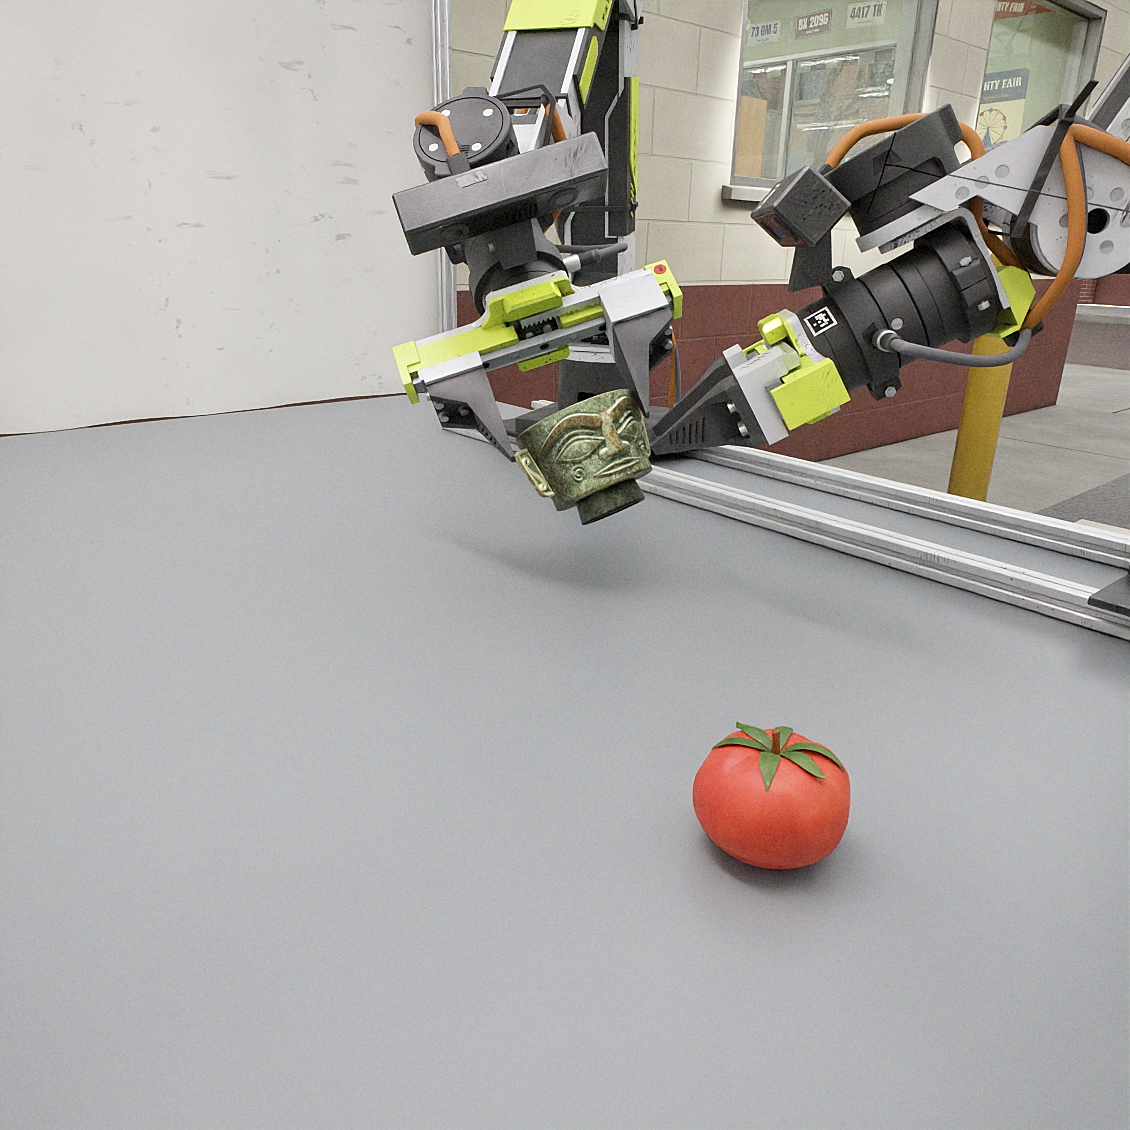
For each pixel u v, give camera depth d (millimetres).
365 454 921
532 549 649
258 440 973
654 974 274
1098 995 270
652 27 2771
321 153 1120
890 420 4428
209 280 1064
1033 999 268
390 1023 255
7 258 928
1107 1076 243
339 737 400
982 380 3082
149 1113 227
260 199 1078
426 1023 255
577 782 371
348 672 460
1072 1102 235
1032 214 438
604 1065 243
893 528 717
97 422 1035
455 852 327
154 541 648
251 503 745
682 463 913
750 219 3323
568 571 608
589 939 288
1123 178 425
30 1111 226
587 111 786
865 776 380
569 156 503
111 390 1038
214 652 479
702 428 492
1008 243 496
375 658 476
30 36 888
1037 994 270
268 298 1120
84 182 960
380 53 1133
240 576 586
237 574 589
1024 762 393
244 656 475
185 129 1002
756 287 3457
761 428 464
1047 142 426
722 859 327
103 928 287
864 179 456
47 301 961
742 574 610
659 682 457
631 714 426
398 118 1171
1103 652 503
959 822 350
